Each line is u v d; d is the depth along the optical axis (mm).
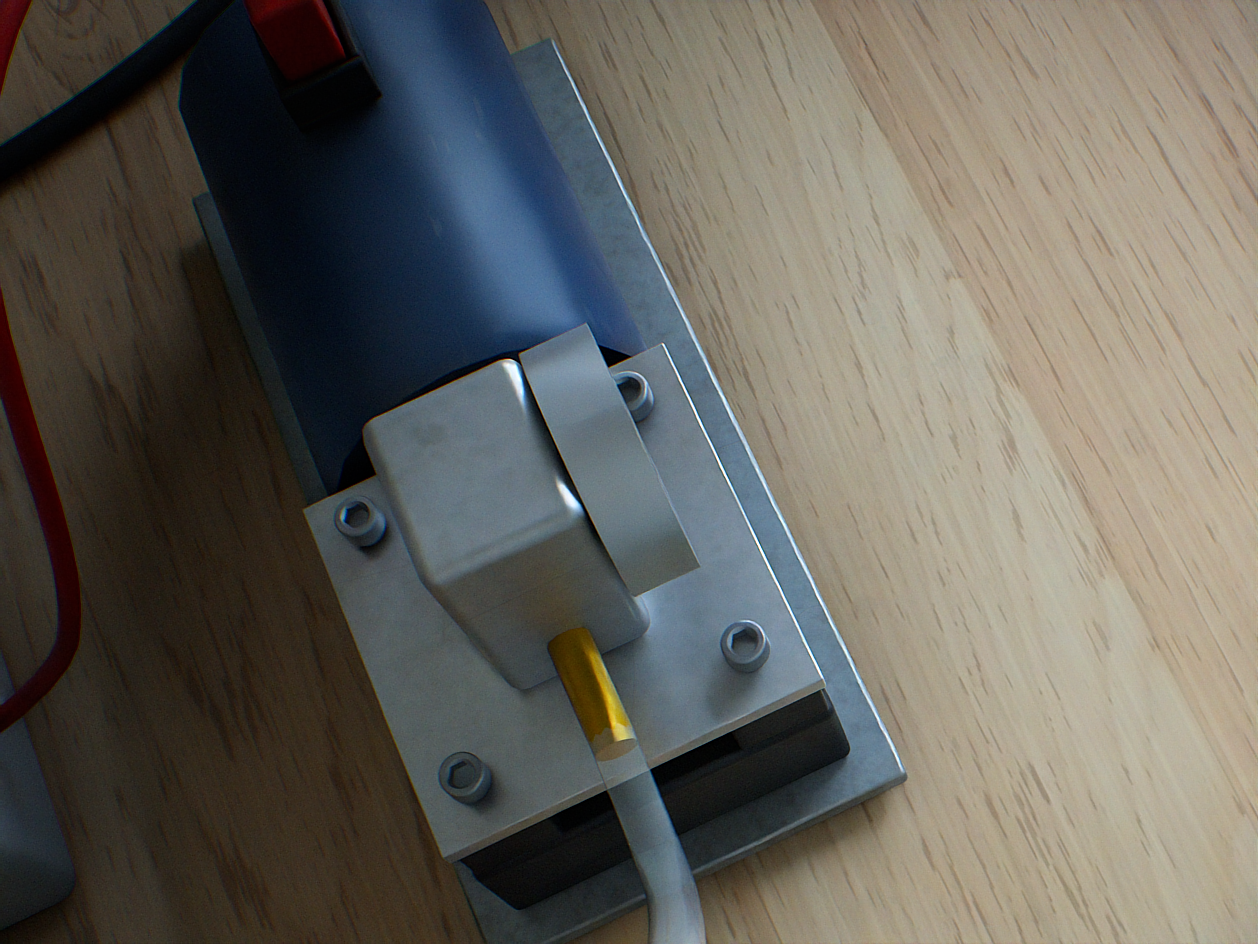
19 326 464
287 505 450
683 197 470
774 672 375
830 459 452
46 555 448
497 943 413
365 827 430
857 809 431
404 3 400
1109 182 470
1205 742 434
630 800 390
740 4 484
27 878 406
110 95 473
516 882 397
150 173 474
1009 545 446
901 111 476
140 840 430
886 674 438
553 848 389
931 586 444
